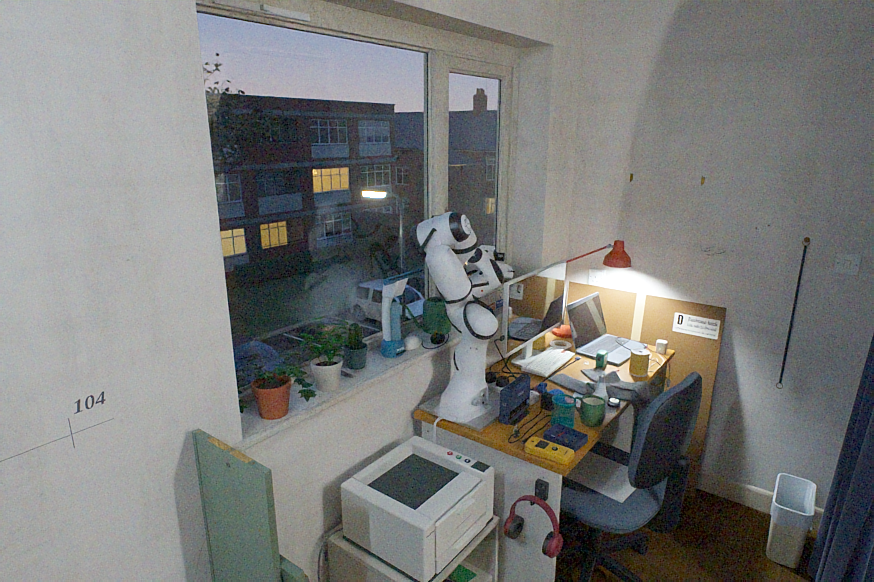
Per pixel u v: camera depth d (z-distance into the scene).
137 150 1.131
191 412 1.328
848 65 2.092
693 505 2.663
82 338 1.107
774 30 2.205
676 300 2.662
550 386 2.230
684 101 2.455
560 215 2.798
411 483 1.740
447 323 2.220
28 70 0.965
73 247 1.067
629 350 2.561
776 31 2.202
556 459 1.711
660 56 2.474
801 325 2.373
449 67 2.175
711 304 2.574
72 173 1.045
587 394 2.140
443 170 2.231
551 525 1.783
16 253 0.996
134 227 1.152
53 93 1.000
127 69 1.091
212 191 1.277
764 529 2.504
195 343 1.307
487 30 2.103
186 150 1.212
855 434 1.800
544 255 2.728
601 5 2.577
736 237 2.449
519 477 1.819
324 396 1.696
